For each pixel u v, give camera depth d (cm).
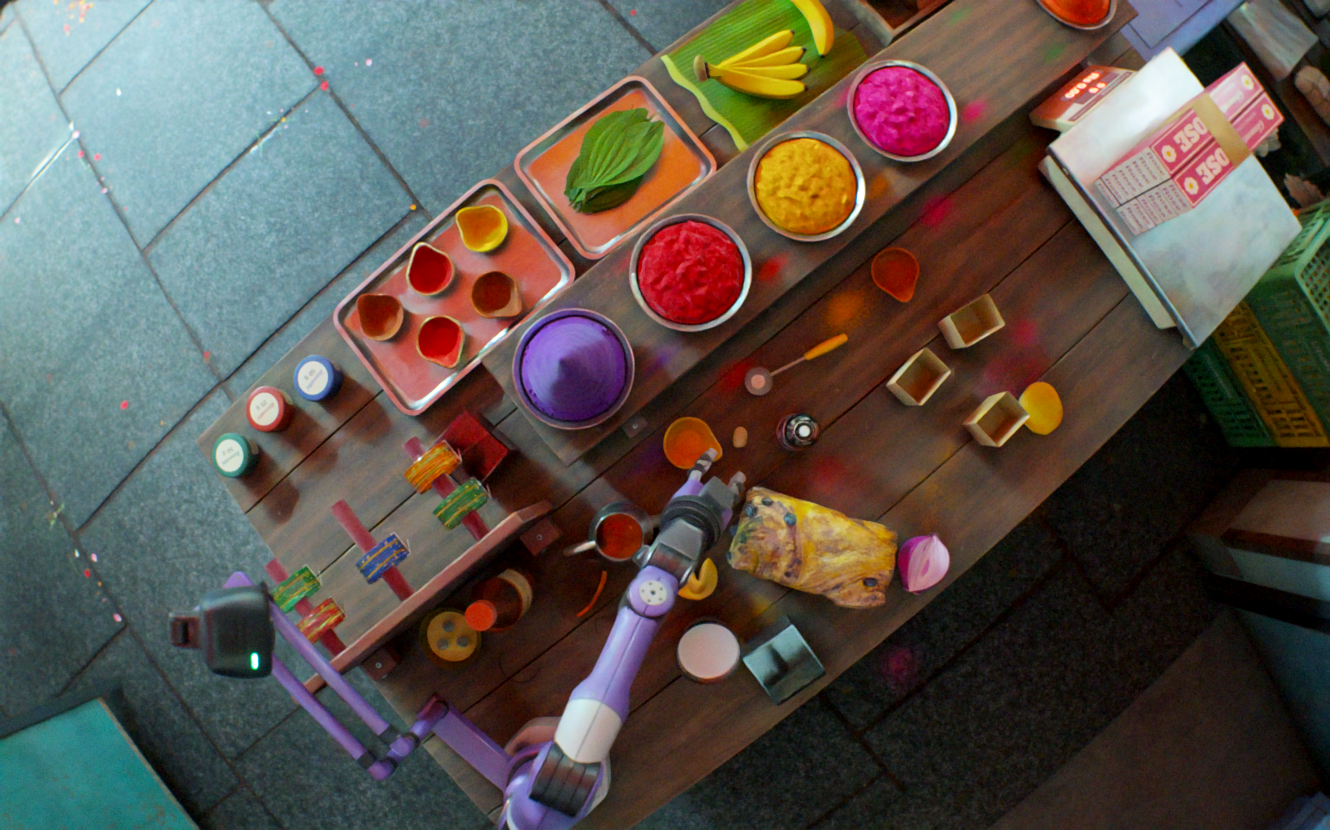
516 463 120.8
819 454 119.7
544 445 120.7
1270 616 161.9
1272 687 188.6
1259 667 188.9
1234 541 167.2
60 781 152.5
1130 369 118.8
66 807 148.5
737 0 121.6
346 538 121.2
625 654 85.9
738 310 111.9
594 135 117.7
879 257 118.3
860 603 106.7
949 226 120.0
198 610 79.6
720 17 121.6
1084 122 107.2
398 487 121.1
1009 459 119.0
